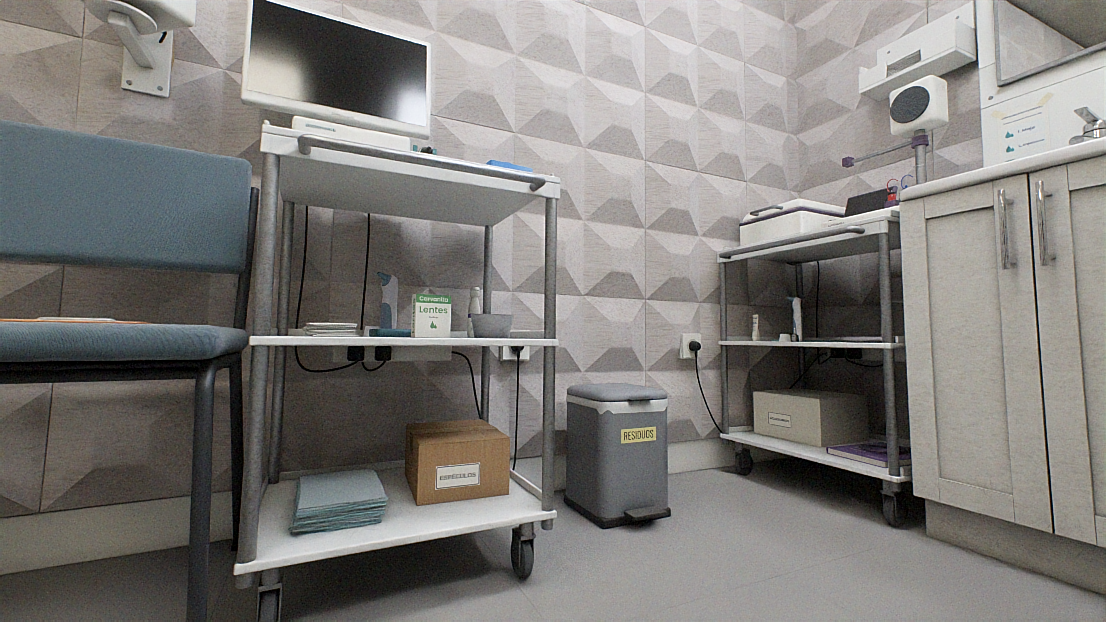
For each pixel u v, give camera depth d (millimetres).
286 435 1137
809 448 1484
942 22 1564
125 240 926
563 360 1491
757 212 1678
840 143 1873
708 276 1785
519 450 1415
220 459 1091
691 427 1692
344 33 1139
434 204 1130
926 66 1515
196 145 1112
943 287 1136
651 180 1701
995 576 984
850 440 1574
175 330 640
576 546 1085
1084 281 932
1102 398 905
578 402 1307
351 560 1009
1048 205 976
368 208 1173
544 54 1540
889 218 1240
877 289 1721
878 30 1780
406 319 1282
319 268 1212
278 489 1033
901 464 1293
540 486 1456
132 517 1039
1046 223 977
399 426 1253
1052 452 956
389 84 1168
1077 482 924
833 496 1463
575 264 1534
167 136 1084
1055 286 961
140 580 928
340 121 1116
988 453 1050
